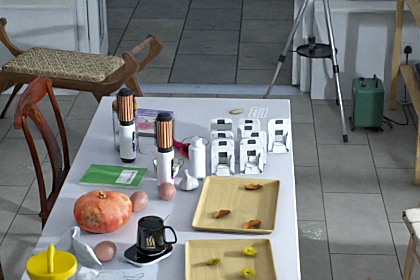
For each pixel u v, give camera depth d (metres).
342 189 4.733
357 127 5.395
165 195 3.047
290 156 3.395
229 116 3.747
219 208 3.024
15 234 4.318
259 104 3.867
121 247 2.801
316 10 5.629
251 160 3.304
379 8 5.616
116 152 3.430
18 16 5.776
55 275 2.395
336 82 5.226
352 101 5.403
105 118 3.731
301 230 4.347
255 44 6.913
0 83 5.099
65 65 5.022
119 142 3.330
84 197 2.891
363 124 5.365
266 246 2.798
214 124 3.393
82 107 5.769
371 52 5.753
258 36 7.094
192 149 3.176
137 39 7.031
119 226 2.870
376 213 4.498
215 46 6.871
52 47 5.846
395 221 4.424
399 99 5.867
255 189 3.128
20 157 5.096
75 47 5.863
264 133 3.280
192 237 2.855
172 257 2.747
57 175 3.706
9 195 4.680
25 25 5.797
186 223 2.936
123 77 4.826
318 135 5.363
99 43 6.077
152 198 3.093
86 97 5.926
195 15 7.618
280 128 3.398
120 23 7.416
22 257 4.130
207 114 3.767
